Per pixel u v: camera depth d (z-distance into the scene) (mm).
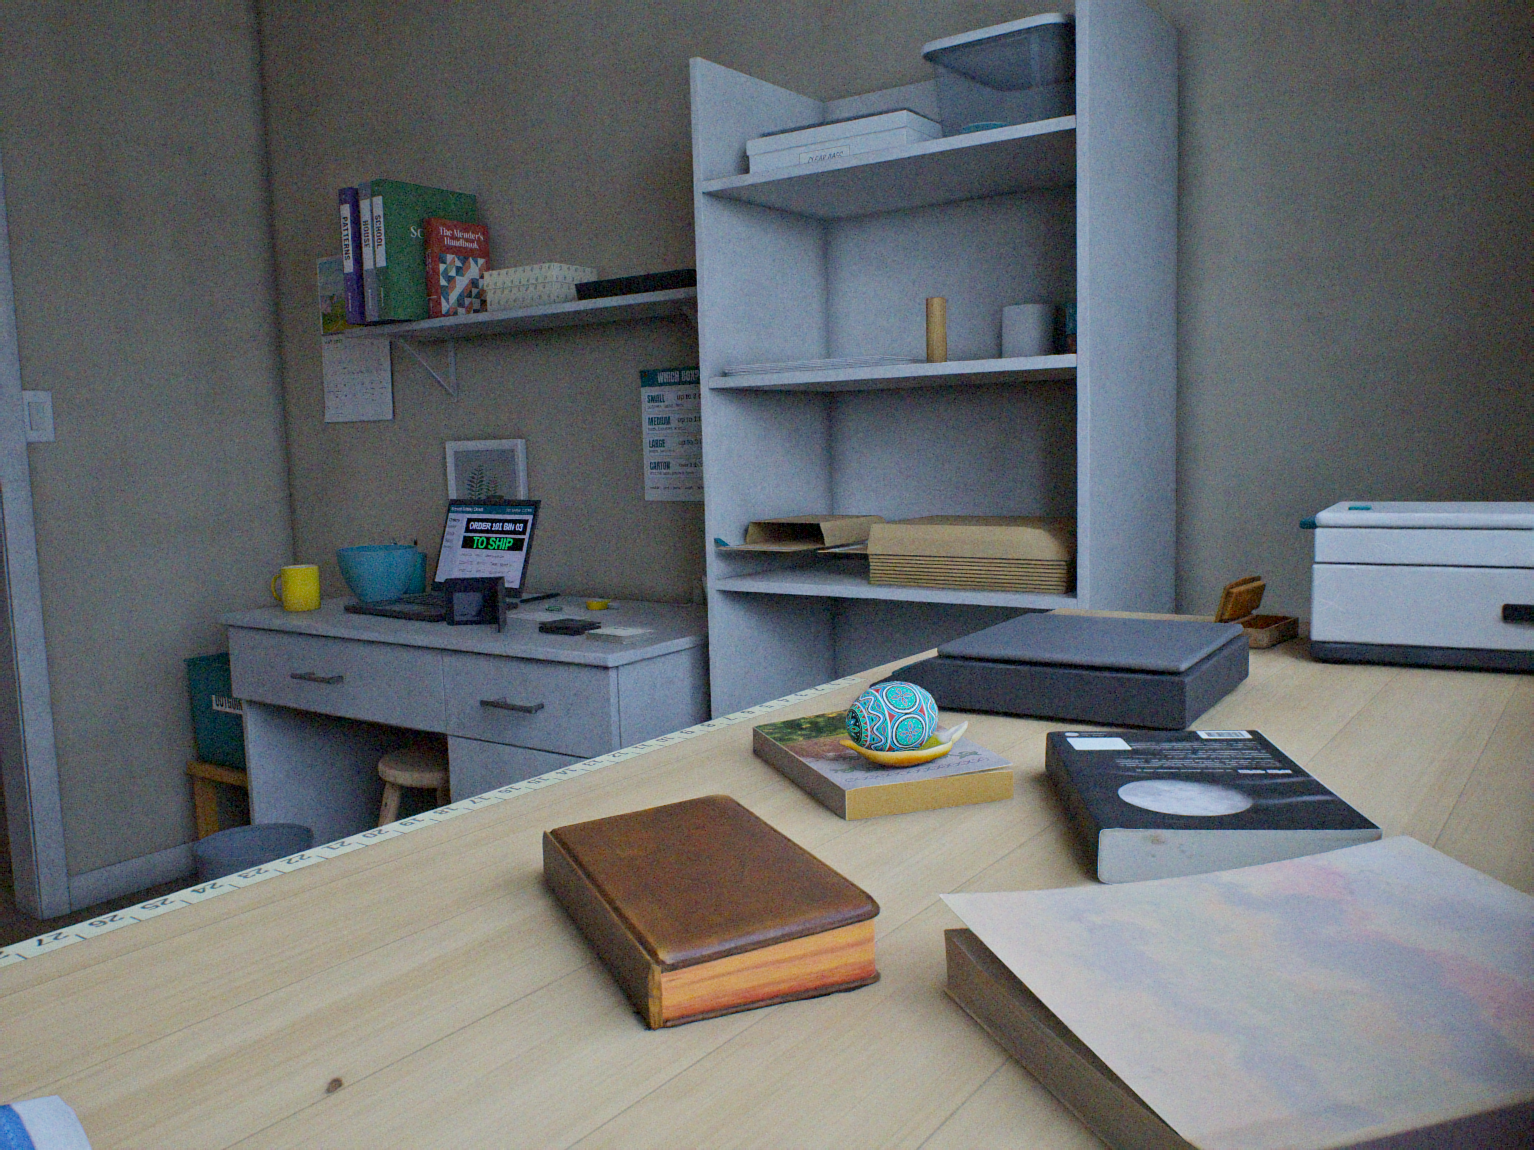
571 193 2761
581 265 2767
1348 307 1880
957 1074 421
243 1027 470
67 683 3019
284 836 2766
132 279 3107
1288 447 1951
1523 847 626
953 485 2273
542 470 2904
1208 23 1952
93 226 3023
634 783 794
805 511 2352
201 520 3283
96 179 3024
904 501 2336
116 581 3106
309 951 541
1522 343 1755
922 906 573
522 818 726
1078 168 1693
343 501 3351
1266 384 1960
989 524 1923
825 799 733
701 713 2284
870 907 493
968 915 469
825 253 2371
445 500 3112
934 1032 451
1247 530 2001
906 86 2242
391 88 3067
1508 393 1771
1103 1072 379
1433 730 869
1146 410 1912
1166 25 1919
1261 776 674
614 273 2714
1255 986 423
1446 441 1823
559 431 2859
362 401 3251
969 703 960
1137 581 1910
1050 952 444
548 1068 433
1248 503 1995
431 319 2746
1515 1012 402
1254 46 1917
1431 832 653
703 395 2105
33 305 2919
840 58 2336
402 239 2724
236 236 3329
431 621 2518
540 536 2931
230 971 522
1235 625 1032
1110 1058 377
